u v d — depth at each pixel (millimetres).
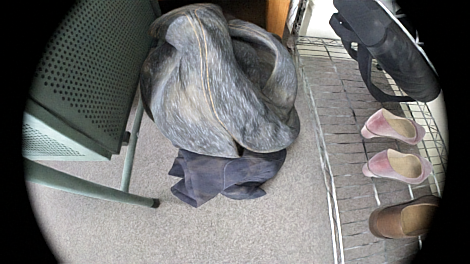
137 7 347
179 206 405
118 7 271
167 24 226
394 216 229
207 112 215
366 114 505
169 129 245
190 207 404
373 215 276
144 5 350
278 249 364
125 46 299
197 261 355
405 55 244
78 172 436
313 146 463
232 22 279
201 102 214
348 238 365
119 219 388
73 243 355
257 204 406
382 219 250
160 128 260
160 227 384
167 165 446
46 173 131
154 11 391
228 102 193
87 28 195
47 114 149
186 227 385
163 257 356
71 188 165
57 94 161
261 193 367
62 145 203
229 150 249
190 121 228
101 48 233
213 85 188
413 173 313
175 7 778
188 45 207
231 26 277
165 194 416
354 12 270
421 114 437
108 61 254
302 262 350
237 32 269
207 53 185
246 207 403
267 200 409
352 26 278
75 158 257
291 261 352
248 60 262
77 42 181
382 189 409
